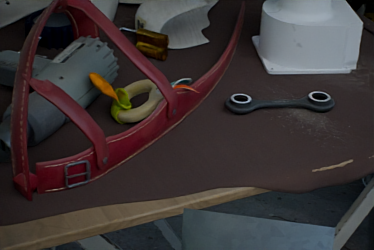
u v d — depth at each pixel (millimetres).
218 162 1011
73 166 927
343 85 1217
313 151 1047
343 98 1181
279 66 1246
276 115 1124
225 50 1219
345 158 1038
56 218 893
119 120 1072
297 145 1057
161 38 1227
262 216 2416
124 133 975
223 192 957
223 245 793
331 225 2400
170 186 959
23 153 891
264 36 1255
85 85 1052
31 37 944
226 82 1200
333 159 1033
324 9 1229
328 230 791
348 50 1248
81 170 936
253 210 2439
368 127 1110
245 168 1003
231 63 1257
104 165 953
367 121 1125
